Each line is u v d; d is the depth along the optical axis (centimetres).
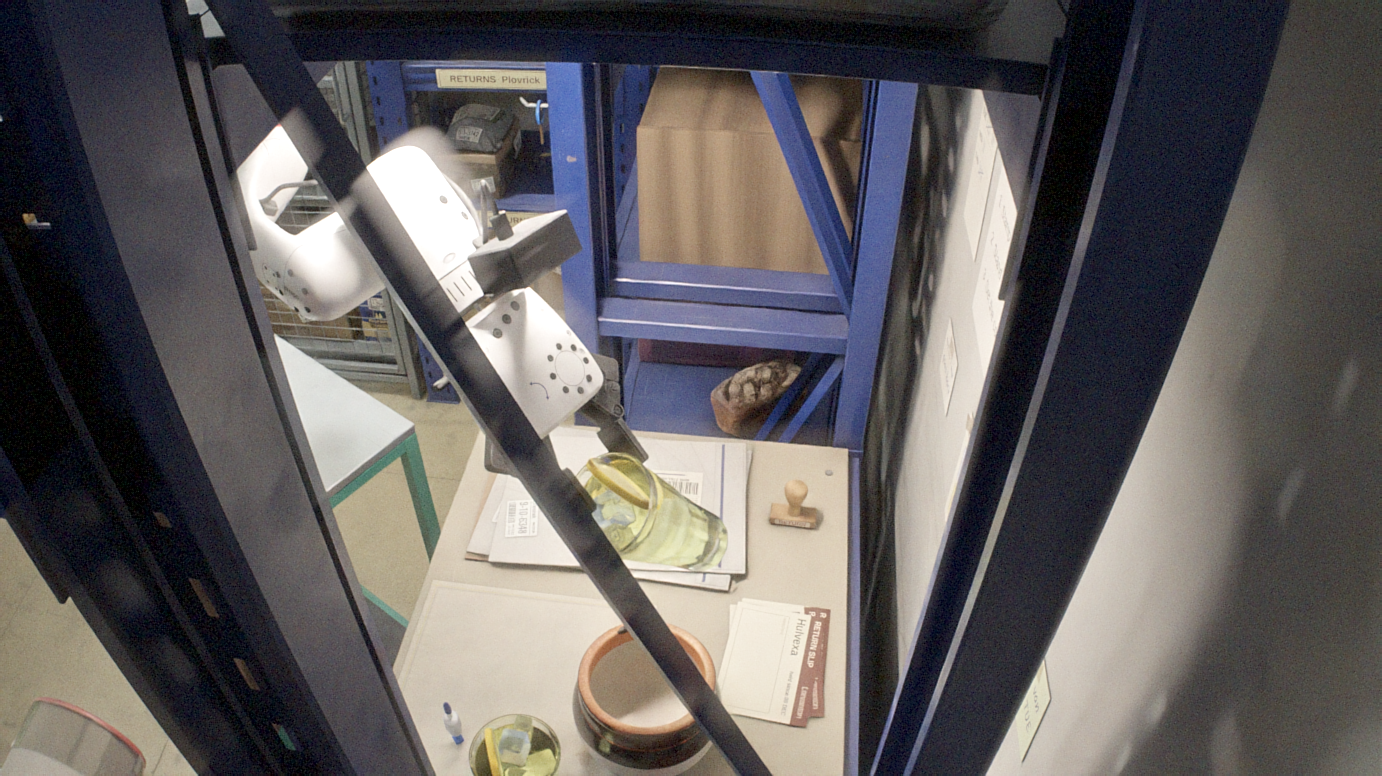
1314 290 32.9
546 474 42.0
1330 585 30.1
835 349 127.9
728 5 35.9
